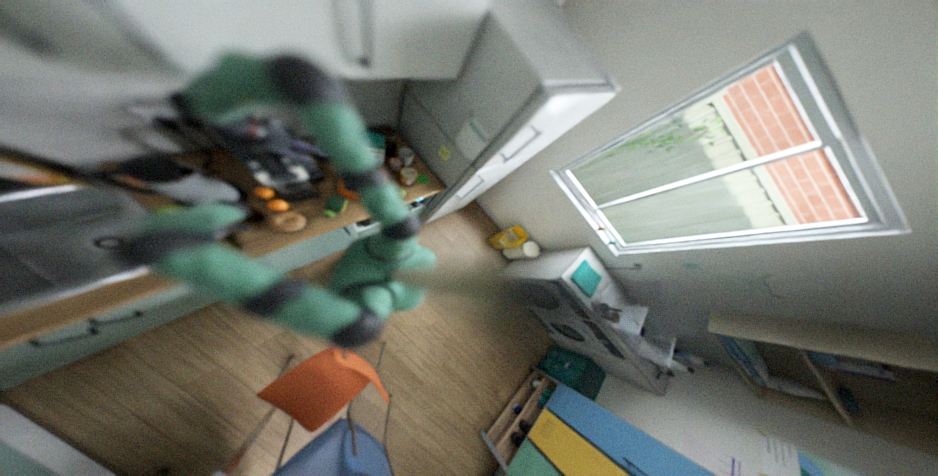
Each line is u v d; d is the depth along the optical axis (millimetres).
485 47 564
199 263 302
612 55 908
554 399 1662
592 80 701
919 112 590
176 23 285
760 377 1356
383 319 504
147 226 309
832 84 657
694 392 1565
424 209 1566
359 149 358
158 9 267
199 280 302
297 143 563
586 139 1202
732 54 719
